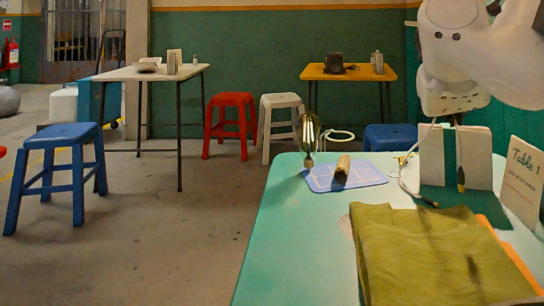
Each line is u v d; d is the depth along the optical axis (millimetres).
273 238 569
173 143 2949
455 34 359
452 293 429
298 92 3010
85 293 1365
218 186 2192
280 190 725
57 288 1394
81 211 1807
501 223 604
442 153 738
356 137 2959
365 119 2961
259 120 2782
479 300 406
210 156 2666
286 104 2584
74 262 1537
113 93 3266
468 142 728
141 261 1532
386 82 2102
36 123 3571
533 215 589
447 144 736
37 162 2602
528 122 1149
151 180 2283
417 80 509
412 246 520
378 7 2998
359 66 2298
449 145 735
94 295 1354
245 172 2385
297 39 3032
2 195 2133
